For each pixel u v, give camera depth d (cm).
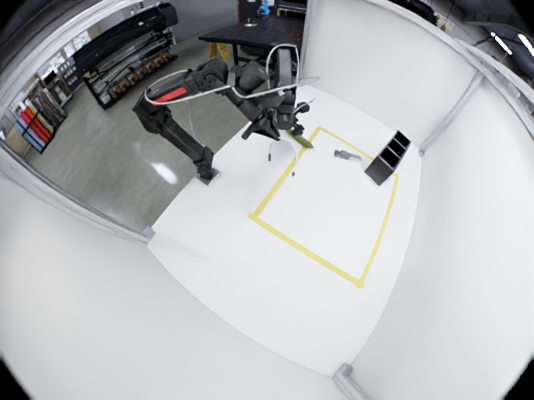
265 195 74.6
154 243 64.5
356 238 66.9
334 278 60.3
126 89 234.8
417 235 61.1
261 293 58.2
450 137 57.9
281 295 58.0
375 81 80.0
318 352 47.6
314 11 62.8
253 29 132.3
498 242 16.8
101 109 230.9
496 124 22.8
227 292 58.0
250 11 191.6
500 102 18.5
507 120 16.2
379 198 74.7
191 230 67.6
